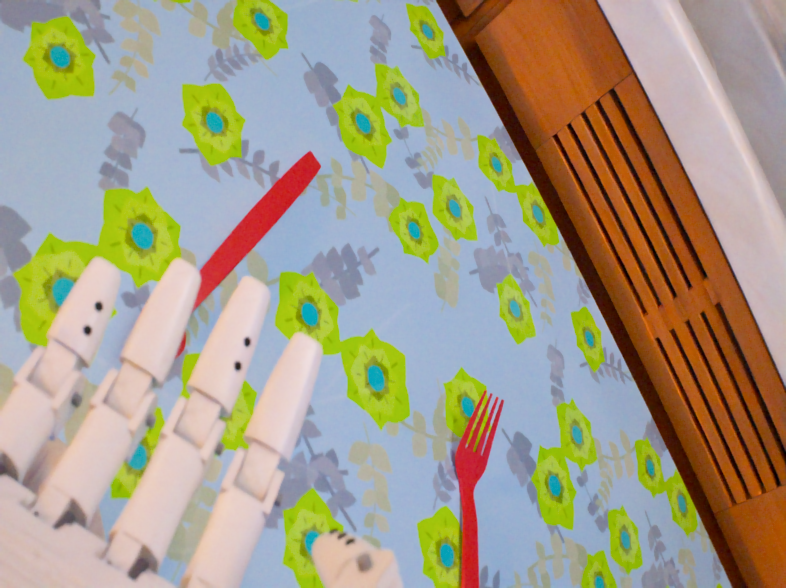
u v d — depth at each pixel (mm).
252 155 486
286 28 548
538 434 589
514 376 592
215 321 426
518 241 658
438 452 510
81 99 411
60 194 384
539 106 802
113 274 208
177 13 481
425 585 464
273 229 477
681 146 711
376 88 596
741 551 832
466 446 530
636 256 891
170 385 394
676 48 682
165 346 209
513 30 789
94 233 391
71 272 375
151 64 454
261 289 223
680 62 685
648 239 838
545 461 584
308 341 219
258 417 210
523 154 843
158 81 453
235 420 414
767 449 776
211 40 494
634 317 819
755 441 782
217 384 210
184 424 205
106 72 429
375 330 508
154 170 431
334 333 483
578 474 607
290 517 417
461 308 576
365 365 492
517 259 648
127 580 157
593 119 773
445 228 595
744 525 820
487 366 574
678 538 683
